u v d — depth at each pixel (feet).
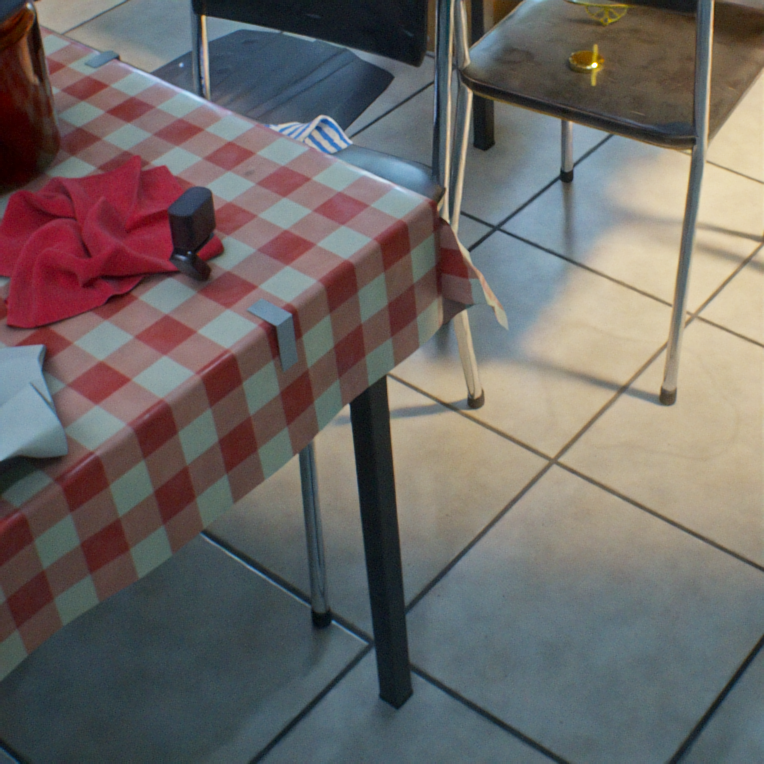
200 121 4.536
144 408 3.472
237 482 3.798
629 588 6.052
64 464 3.315
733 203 8.332
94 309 3.780
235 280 3.879
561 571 6.132
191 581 6.084
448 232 4.250
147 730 5.465
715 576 6.099
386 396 4.603
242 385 3.694
